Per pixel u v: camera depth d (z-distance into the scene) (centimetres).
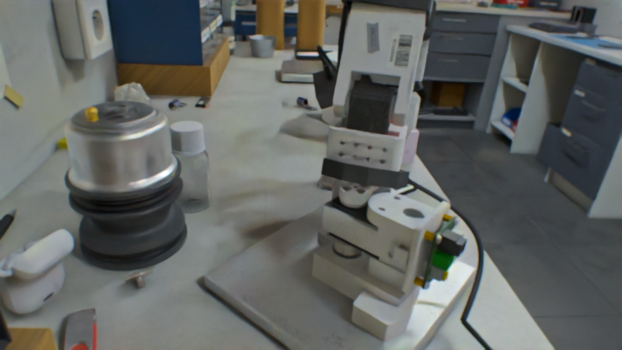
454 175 256.4
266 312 28.9
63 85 55.8
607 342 143.5
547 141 272.3
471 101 335.5
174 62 74.6
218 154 54.9
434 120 328.4
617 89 198.5
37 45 49.3
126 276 33.3
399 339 27.4
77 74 59.8
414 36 28.7
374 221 27.6
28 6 47.2
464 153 288.3
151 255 34.5
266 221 41.5
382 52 29.2
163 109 69.8
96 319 29.2
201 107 71.0
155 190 32.2
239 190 46.7
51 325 28.5
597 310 157.4
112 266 33.6
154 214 34.1
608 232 207.1
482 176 257.2
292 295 30.6
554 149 244.1
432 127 331.0
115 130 29.9
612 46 220.7
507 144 308.0
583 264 182.8
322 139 61.4
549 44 260.1
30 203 42.1
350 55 29.7
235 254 36.6
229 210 42.9
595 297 163.9
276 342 28.3
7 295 27.5
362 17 29.7
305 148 58.2
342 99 29.6
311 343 26.8
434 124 330.0
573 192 234.6
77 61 59.7
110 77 72.1
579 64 267.2
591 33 276.2
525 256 186.1
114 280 32.8
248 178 49.4
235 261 33.7
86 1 53.2
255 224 40.9
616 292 167.1
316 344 26.7
